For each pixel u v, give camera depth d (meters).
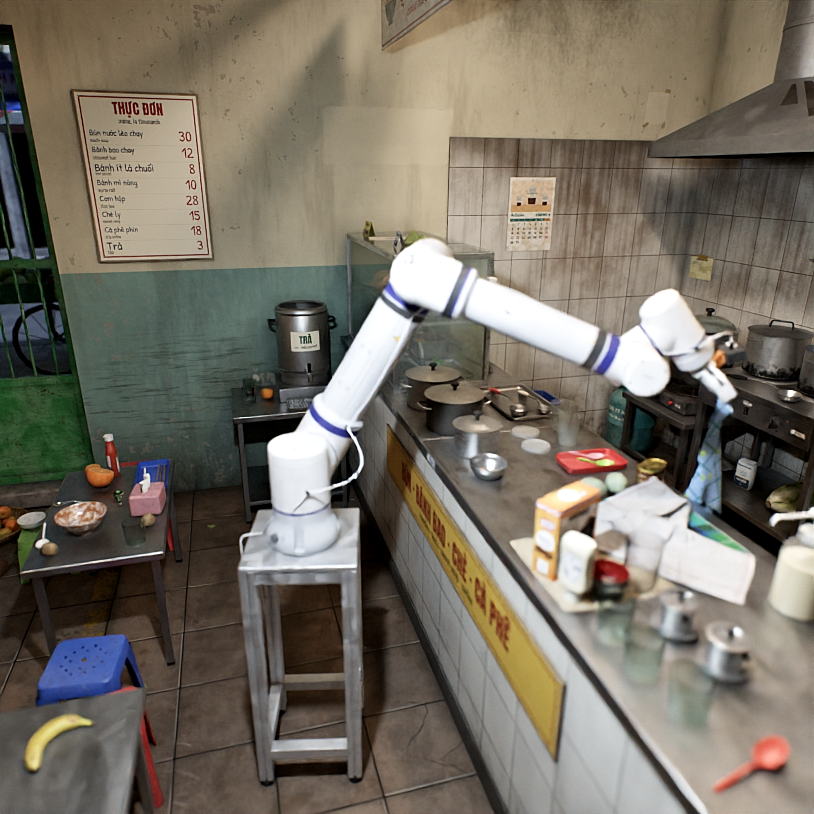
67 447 3.471
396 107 3.227
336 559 1.652
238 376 3.482
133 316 3.230
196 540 3.143
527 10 3.237
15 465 3.429
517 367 3.924
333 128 3.181
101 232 3.048
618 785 1.157
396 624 2.564
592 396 4.151
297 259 3.352
